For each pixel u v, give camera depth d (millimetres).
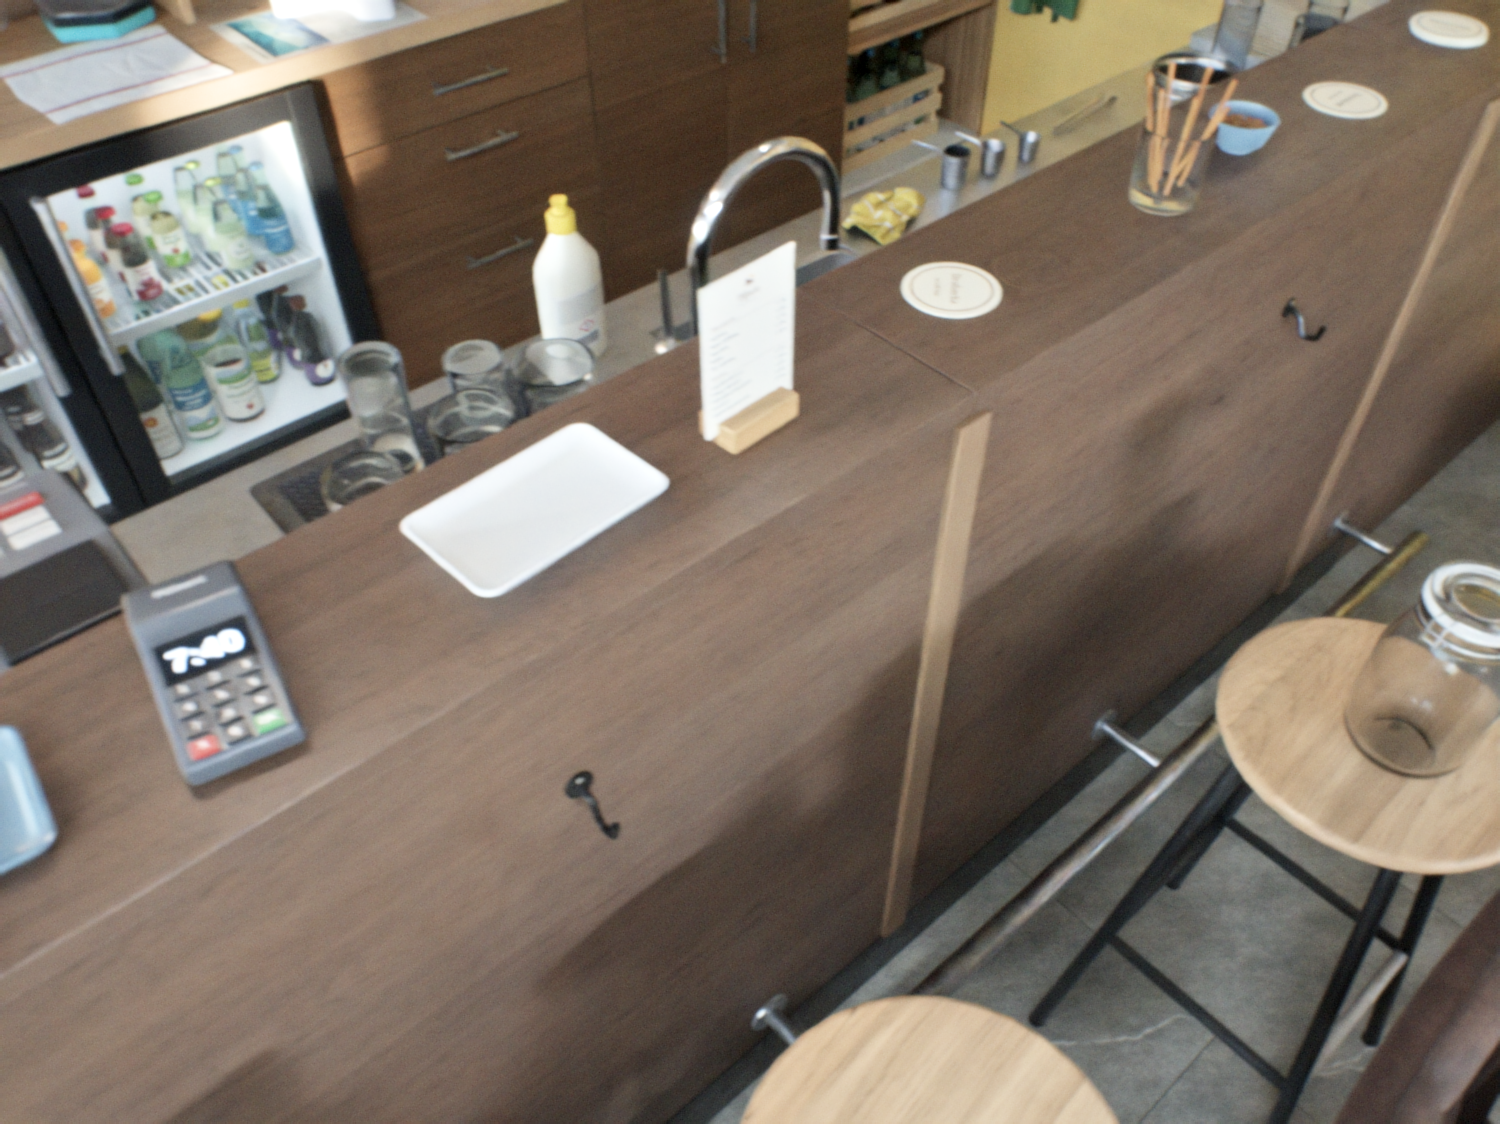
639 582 928
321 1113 1016
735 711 1124
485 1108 1218
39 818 760
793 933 1539
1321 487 2096
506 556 940
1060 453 1302
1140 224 1321
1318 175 1402
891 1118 1002
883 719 1366
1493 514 2627
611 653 941
